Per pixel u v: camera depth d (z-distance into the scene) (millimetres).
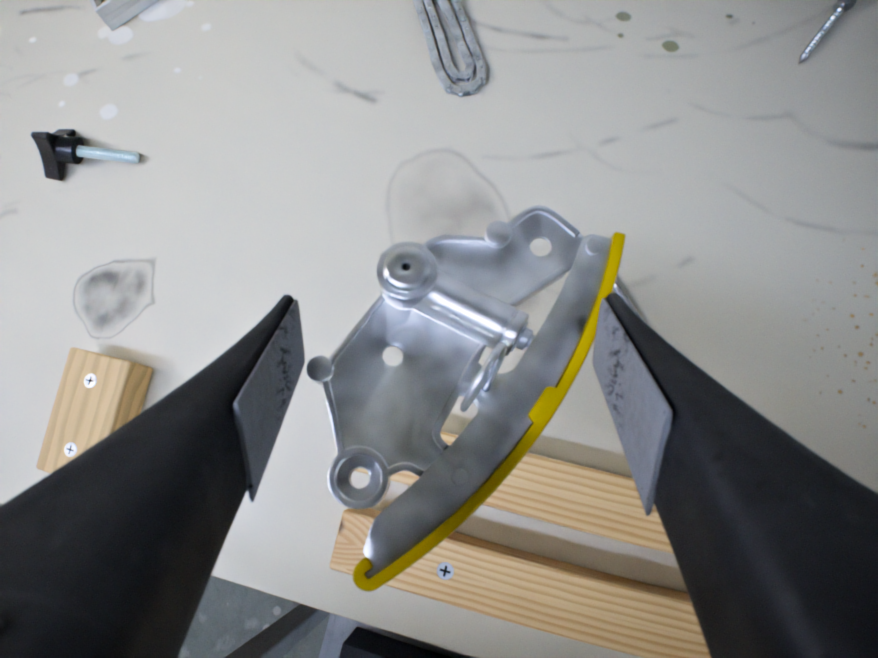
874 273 353
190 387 119
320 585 383
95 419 394
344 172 423
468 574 327
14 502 91
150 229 442
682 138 386
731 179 377
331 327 407
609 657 349
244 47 452
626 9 405
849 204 362
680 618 306
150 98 460
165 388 421
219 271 428
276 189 430
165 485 95
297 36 446
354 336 172
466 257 174
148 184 448
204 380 122
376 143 422
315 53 441
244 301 421
